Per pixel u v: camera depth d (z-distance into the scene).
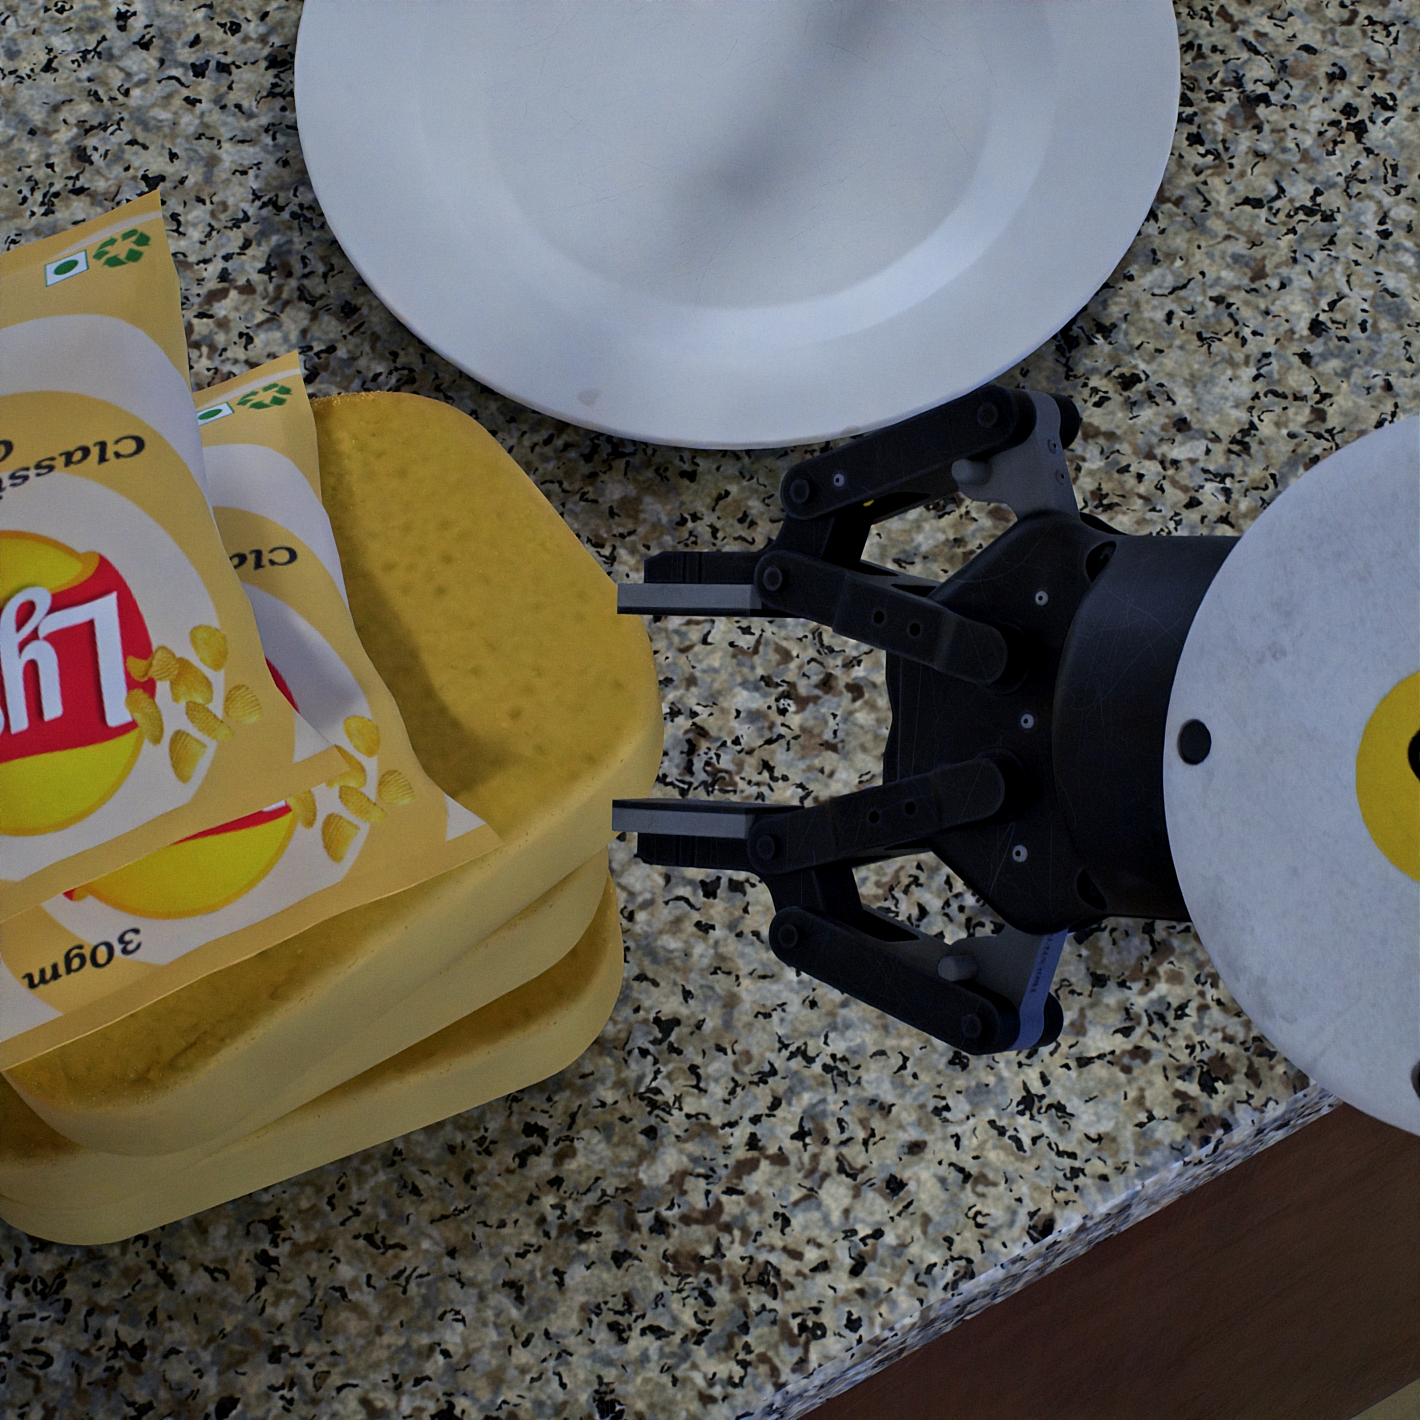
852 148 1.170
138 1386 1.019
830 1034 1.057
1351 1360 1.650
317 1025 0.916
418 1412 1.015
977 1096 1.049
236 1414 1.016
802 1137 1.045
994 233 1.147
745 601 0.796
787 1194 1.038
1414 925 0.498
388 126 1.163
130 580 0.856
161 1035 0.899
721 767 1.092
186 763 0.853
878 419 1.110
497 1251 1.033
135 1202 1.002
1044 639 0.753
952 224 1.156
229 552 0.900
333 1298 1.028
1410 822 0.498
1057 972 1.064
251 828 0.880
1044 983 0.768
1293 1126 1.070
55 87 1.192
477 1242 1.034
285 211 1.172
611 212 1.162
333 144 1.155
